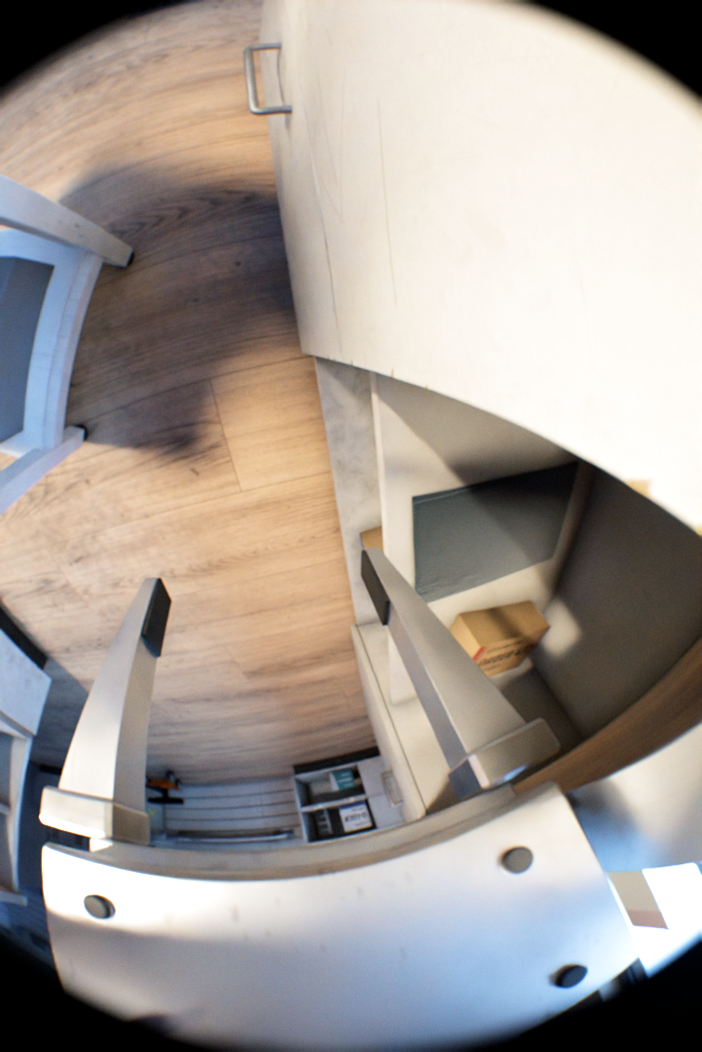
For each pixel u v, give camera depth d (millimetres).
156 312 413
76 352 396
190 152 246
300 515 706
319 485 677
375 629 790
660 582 284
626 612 350
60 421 362
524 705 540
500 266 52
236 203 339
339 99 59
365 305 142
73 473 511
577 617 465
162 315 420
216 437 567
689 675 68
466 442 301
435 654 90
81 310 288
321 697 1190
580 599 455
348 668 1101
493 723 68
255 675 1001
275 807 1645
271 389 547
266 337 493
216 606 790
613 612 377
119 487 560
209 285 415
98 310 372
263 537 712
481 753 59
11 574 565
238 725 1209
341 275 162
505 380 68
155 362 461
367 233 107
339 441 530
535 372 57
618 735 97
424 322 95
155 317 417
